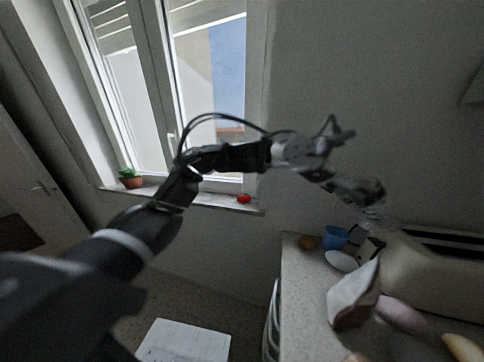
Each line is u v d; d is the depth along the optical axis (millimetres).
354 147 372
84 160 802
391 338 231
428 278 256
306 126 385
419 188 367
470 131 296
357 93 324
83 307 116
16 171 892
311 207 487
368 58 295
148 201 254
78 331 114
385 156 359
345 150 381
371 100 322
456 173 331
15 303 90
